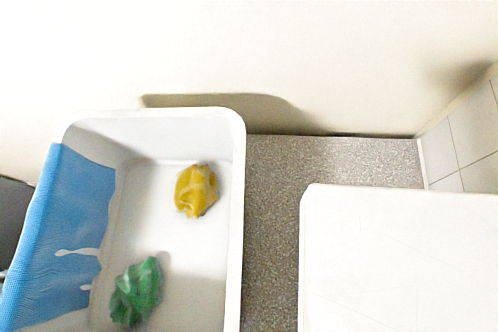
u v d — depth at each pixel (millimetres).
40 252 380
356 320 83
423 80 422
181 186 501
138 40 406
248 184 564
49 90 569
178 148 516
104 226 506
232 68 445
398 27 337
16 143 921
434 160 491
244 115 585
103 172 518
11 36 424
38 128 773
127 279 447
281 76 451
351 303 85
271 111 558
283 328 458
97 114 439
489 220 89
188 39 394
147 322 458
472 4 299
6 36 425
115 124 451
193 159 557
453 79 413
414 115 516
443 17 317
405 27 336
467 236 88
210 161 553
